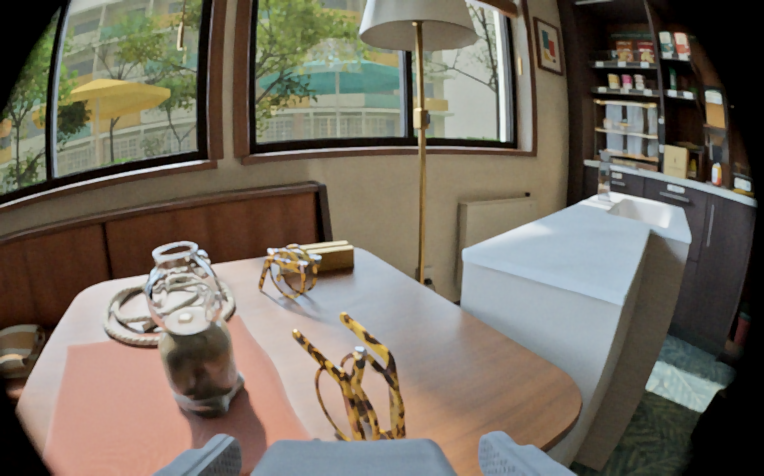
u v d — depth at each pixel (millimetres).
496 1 1541
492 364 356
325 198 1259
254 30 1190
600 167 952
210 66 1070
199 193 1194
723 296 1078
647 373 686
